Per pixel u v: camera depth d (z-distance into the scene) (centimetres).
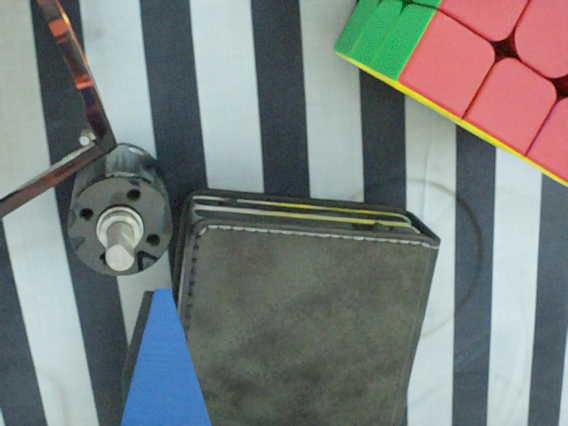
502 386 27.5
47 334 23.7
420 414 27.1
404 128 23.9
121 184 18.9
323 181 23.9
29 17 20.8
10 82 21.2
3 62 21.0
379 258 21.8
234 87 22.6
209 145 22.9
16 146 21.8
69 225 19.0
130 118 22.3
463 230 25.3
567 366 27.8
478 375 27.1
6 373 23.7
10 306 23.1
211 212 21.5
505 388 27.5
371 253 21.7
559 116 18.5
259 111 22.9
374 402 23.1
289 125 23.2
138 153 21.5
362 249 21.6
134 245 19.0
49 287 23.2
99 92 21.0
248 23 22.1
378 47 19.2
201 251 20.7
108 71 21.7
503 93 18.0
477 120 18.1
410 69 17.4
